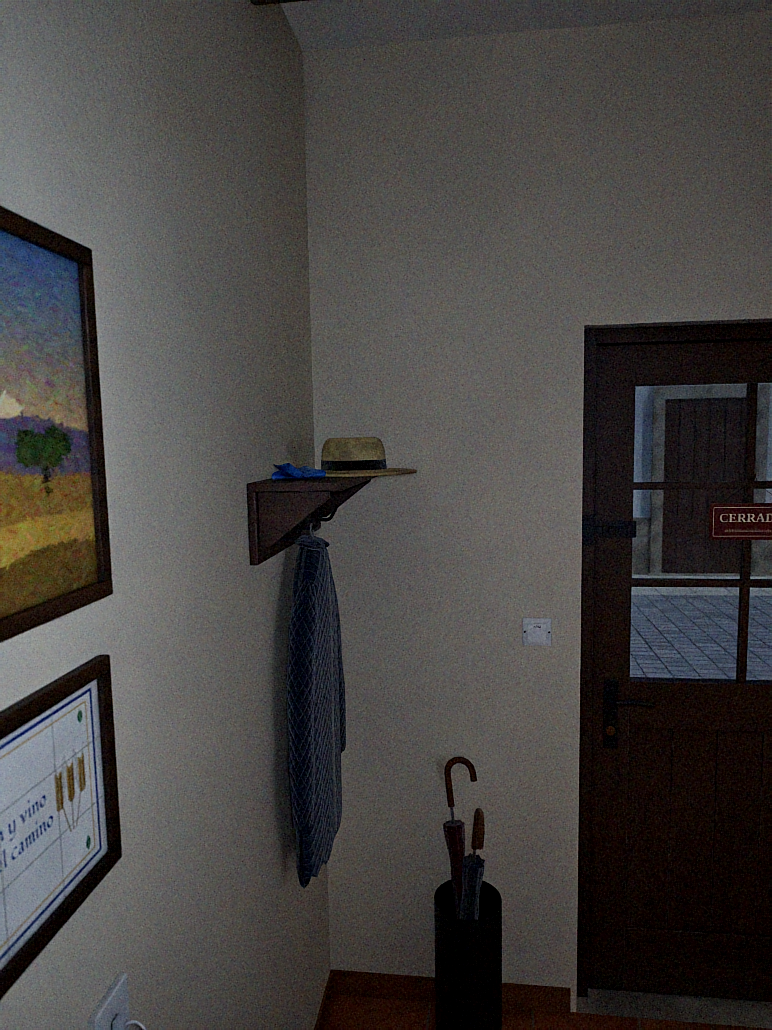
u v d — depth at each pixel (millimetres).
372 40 1989
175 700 1171
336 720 1948
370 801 2276
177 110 1190
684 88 1927
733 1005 2274
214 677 1343
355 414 2140
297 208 1976
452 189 2031
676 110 1935
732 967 2277
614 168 1971
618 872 2288
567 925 2241
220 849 1370
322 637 1788
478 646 2174
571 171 1986
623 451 2137
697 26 1906
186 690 1215
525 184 2005
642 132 1952
